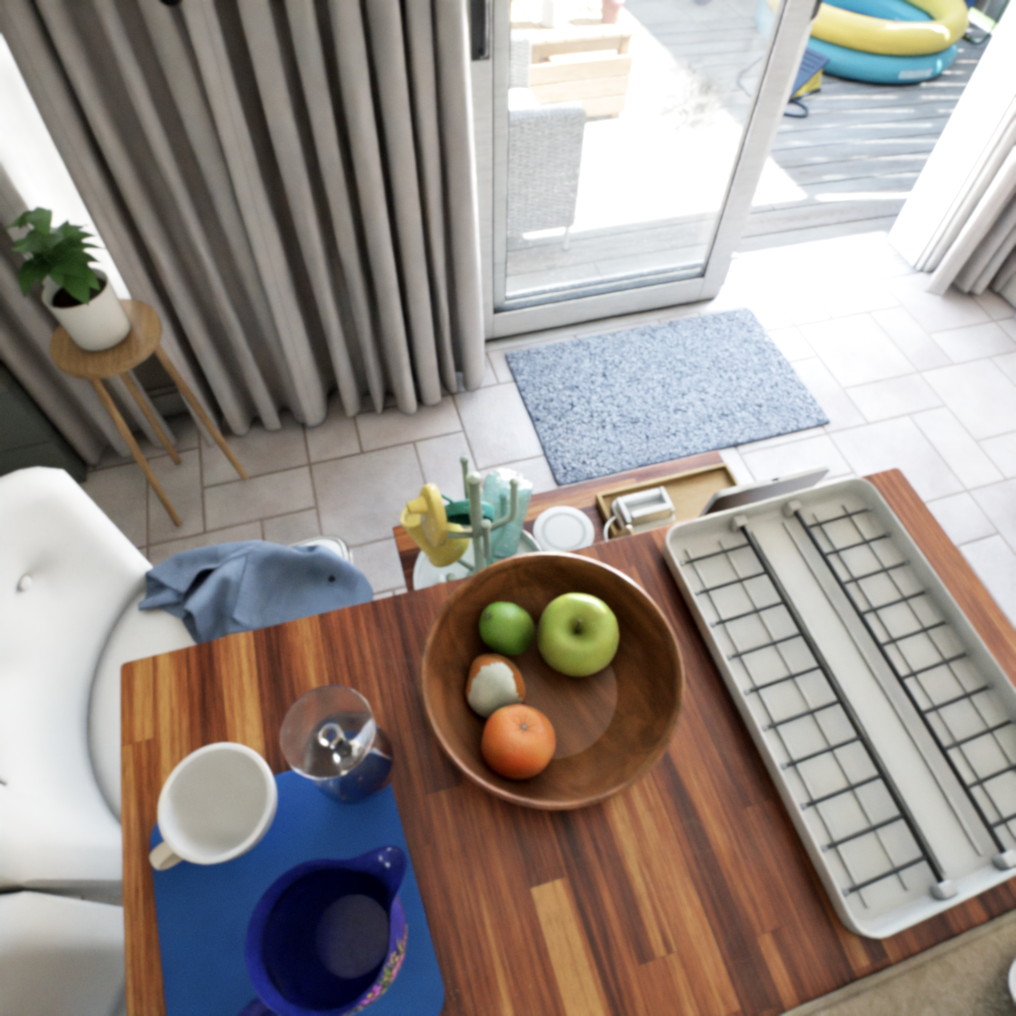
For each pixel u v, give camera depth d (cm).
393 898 42.5
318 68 119.9
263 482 187.0
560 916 53.0
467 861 55.1
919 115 314.5
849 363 218.0
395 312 167.6
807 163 285.1
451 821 56.8
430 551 93.9
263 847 54.8
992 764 59.6
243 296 165.6
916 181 280.9
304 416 191.7
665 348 218.2
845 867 54.9
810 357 219.3
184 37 112.0
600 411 202.3
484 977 50.6
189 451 192.4
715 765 59.7
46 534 79.2
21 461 172.3
